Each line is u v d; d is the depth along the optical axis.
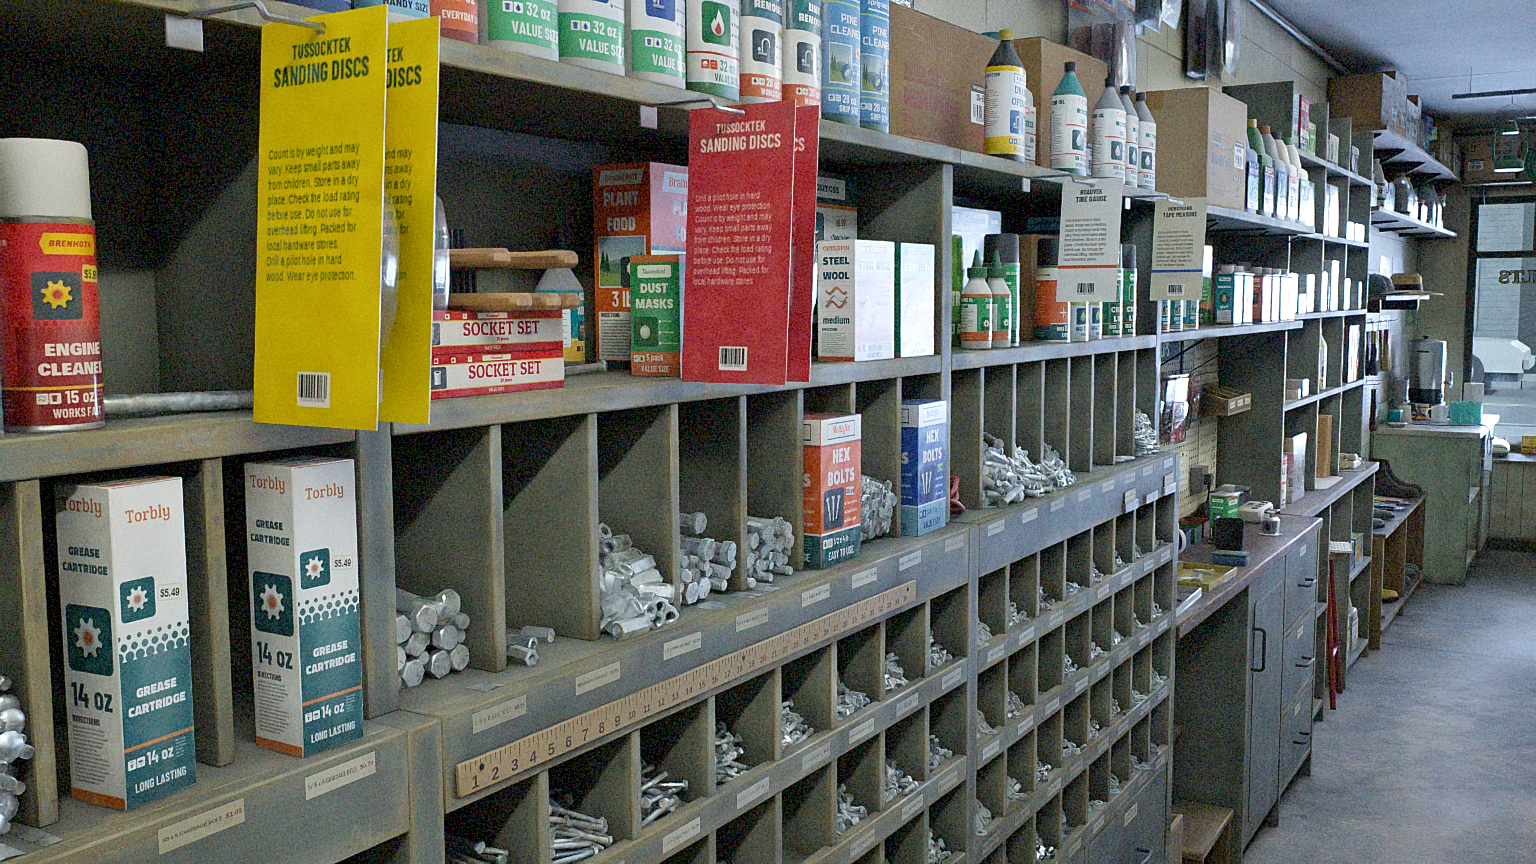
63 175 0.937
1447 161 8.611
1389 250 8.381
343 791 1.087
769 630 1.631
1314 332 5.285
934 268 2.120
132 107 1.251
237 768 1.051
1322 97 6.339
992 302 2.365
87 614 0.962
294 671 1.068
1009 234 2.423
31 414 0.937
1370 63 6.627
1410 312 9.331
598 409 1.415
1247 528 4.494
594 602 1.433
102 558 0.950
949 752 2.161
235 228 1.207
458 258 1.223
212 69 1.207
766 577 1.721
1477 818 4.391
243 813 1.007
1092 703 2.817
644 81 1.436
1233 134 3.689
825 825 1.806
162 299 1.273
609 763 1.434
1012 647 2.306
